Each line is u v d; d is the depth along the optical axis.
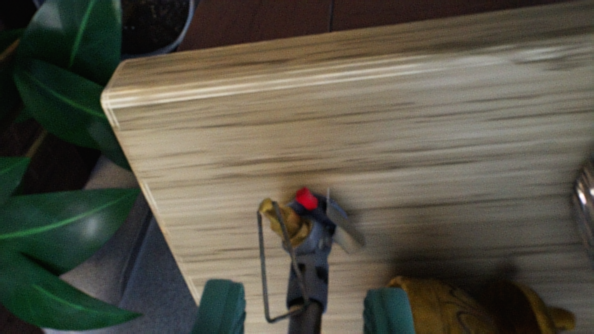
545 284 0.253
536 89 0.191
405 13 0.246
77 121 0.611
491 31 0.192
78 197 0.482
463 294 0.220
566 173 0.212
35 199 0.468
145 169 0.229
